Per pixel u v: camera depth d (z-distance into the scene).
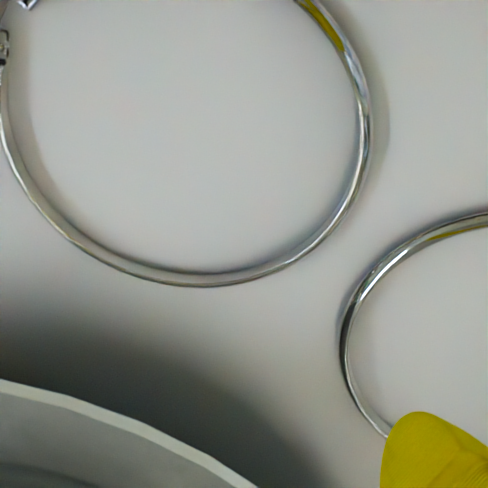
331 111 0.111
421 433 0.078
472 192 0.115
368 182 0.116
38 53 0.112
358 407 0.135
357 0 0.103
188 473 0.129
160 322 0.135
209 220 0.123
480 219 0.114
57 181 0.123
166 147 0.117
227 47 0.108
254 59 0.109
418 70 0.106
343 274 0.125
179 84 0.112
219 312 0.132
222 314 0.132
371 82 0.108
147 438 0.121
